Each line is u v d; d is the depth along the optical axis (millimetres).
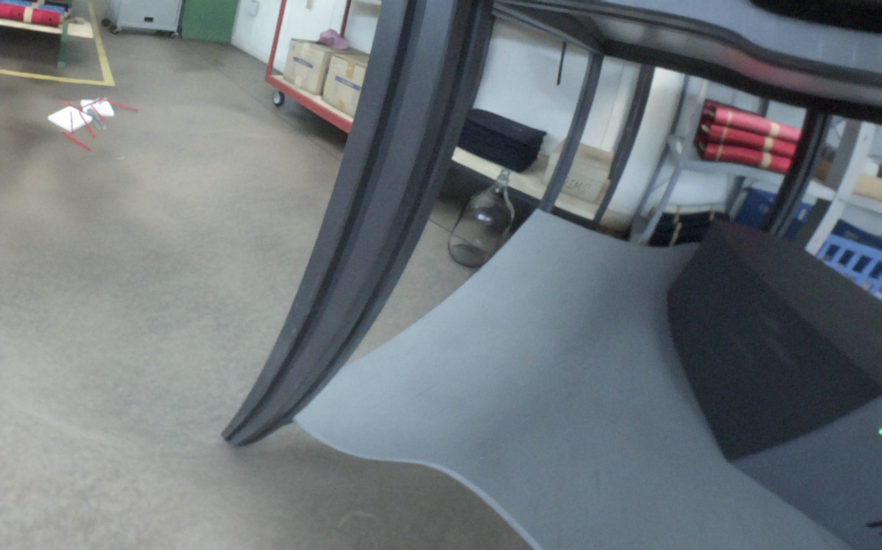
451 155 158
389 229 138
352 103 1536
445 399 161
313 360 144
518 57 1359
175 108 1607
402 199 138
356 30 2273
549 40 1244
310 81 1815
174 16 3262
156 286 555
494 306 346
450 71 140
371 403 188
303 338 169
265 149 1383
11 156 815
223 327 485
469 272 695
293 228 878
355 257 148
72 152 972
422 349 281
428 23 145
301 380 144
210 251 716
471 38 150
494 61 1459
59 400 135
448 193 1185
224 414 255
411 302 595
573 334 167
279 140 1504
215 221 844
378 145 163
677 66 417
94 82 1644
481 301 366
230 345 439
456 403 141
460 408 123
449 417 108
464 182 1292
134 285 539
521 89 1317
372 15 2177
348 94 1568
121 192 857
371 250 141
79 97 1410
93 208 747
